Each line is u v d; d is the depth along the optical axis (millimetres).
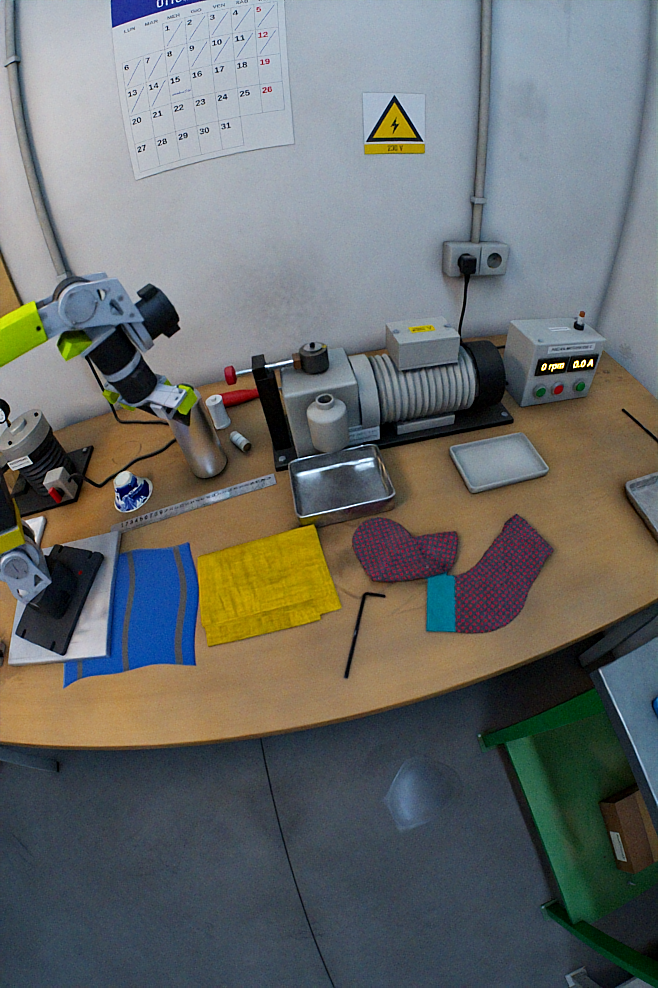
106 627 455
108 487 647
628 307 881
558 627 471
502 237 770
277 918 684
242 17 300
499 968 534
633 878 573
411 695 424
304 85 441
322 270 741
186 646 459
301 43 373
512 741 913
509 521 582
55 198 429
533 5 330
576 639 462
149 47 288
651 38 345
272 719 404
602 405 775
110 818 832
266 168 549
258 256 679
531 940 597
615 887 568
